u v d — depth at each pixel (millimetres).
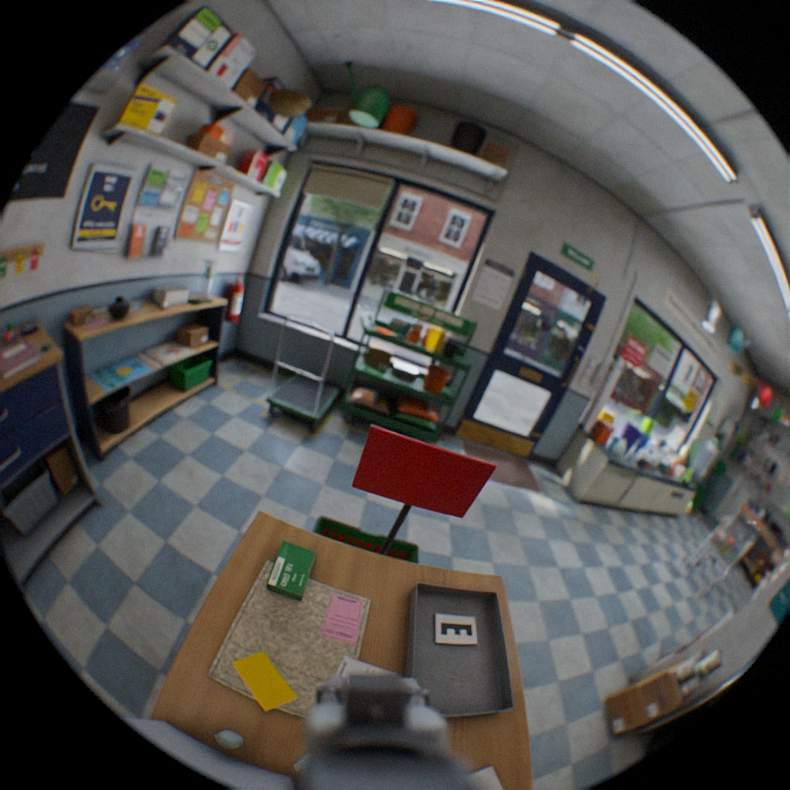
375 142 1940
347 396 2542
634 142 1034
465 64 1041
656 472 2442
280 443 1877
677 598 1129
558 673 719
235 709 126
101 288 805
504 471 2632
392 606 438
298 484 1598
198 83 505
